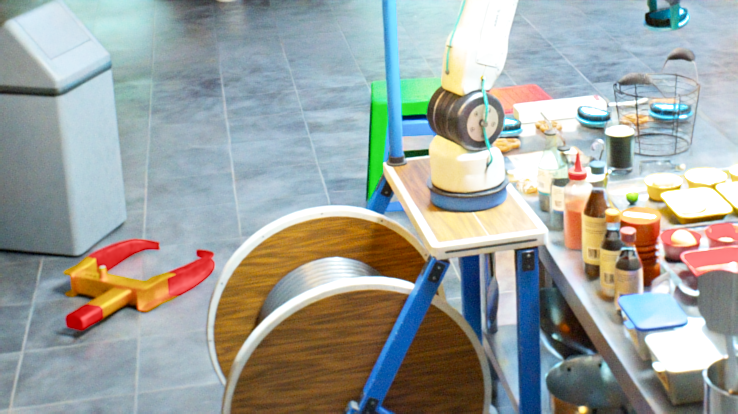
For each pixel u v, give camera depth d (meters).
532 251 2.827
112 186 5.000
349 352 2.829
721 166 3.234
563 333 3.640
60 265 4.765
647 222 2.602
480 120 2.913
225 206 5.235
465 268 3.348
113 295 4.365
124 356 4.113
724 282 1.893
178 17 8.126
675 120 3.277
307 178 5.490
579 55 7.044
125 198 5.352
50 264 4.776
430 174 3.160
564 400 3.302
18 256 4.852
